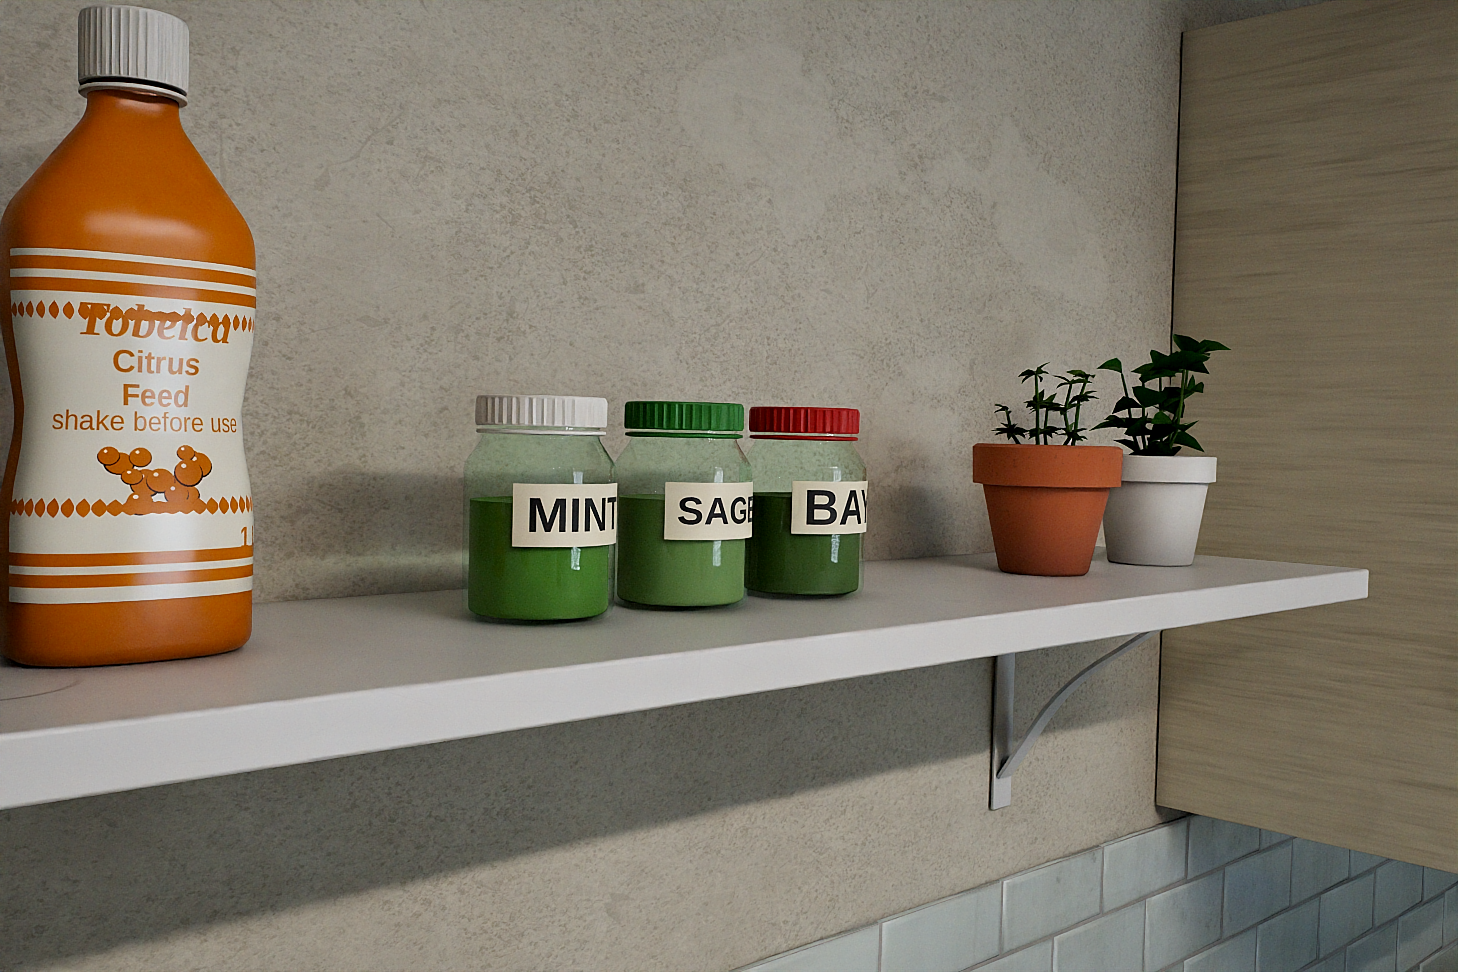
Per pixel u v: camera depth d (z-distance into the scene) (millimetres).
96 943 648
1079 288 1186
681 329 879
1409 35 1135
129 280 498
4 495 498
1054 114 1149
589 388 831
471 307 773
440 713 489
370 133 726
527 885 816
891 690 1037
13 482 494
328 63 708
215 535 525
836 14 965
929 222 1044
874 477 1013
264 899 704
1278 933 1483
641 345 857
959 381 1077
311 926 722
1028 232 1131
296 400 704
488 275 779
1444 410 1117
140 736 418
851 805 1011
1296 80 1203
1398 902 1708
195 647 521
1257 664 1233
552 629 622
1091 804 1234
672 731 889
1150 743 1300
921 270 1040
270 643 564
